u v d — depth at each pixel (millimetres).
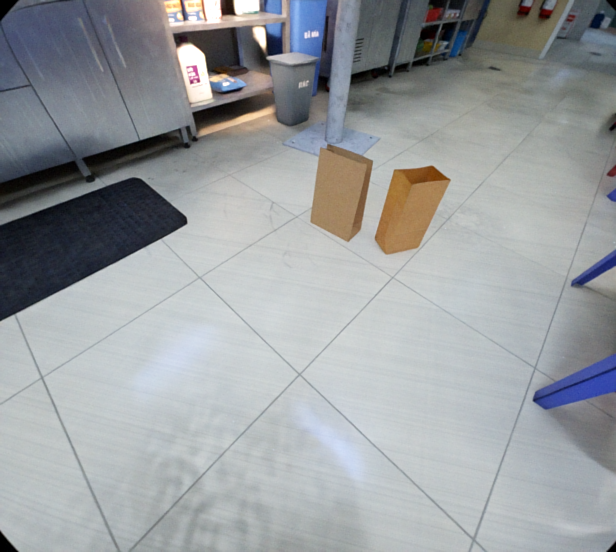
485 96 2596
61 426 653
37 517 544
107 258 1009
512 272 1063
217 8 1423
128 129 1310
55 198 1248
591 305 974
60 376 730
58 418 664
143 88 1265
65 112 1111
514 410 726
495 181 1526
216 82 1696
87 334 813
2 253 1002
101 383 723
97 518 550
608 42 5996
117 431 652
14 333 804
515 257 1121
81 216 1161
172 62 1293
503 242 1182
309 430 675
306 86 1763
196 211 1225
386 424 691
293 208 1268
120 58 1116
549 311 947
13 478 582
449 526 568
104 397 701
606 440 688
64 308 868
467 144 1838
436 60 3566
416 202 925
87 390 710
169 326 844
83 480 588
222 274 991
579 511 592
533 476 632
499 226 1255
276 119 1969
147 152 1570
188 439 649
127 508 562
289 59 1634
